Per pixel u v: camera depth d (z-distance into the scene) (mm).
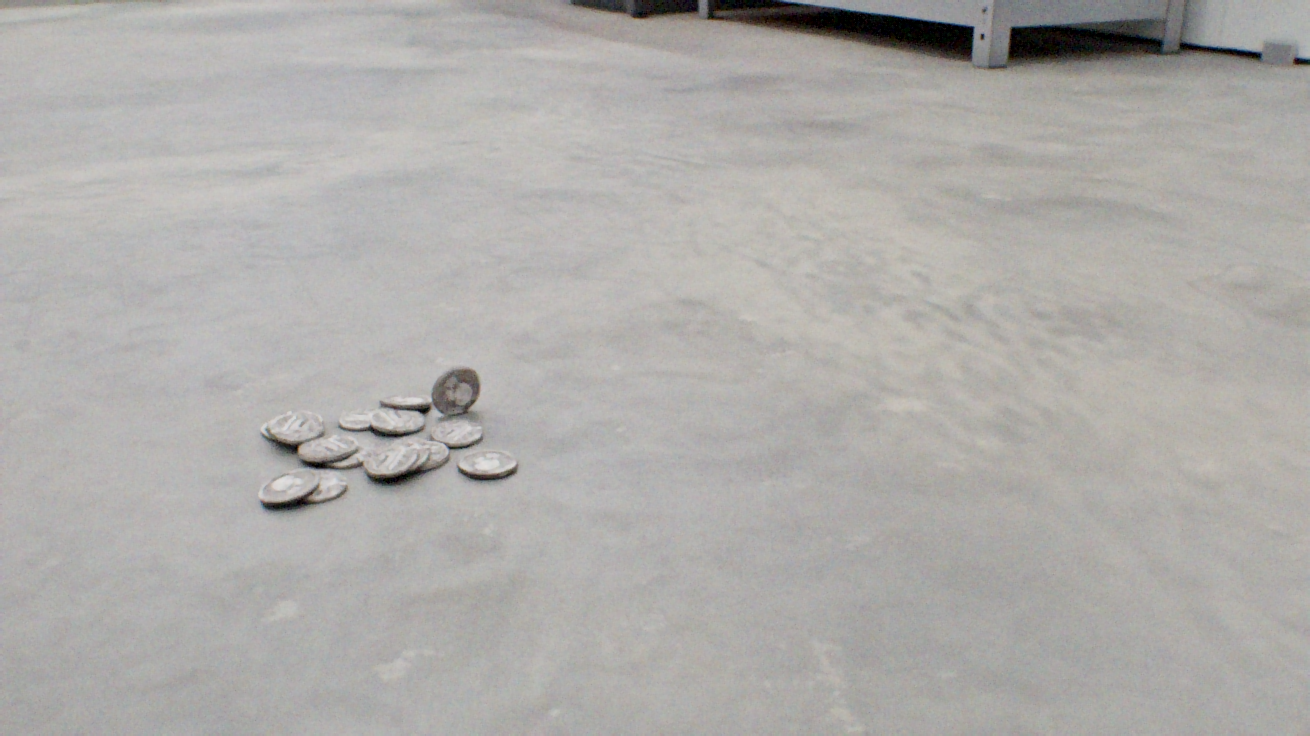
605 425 554
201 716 357
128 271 796
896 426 549
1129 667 375
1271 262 787
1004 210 923
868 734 347
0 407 581
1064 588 419
